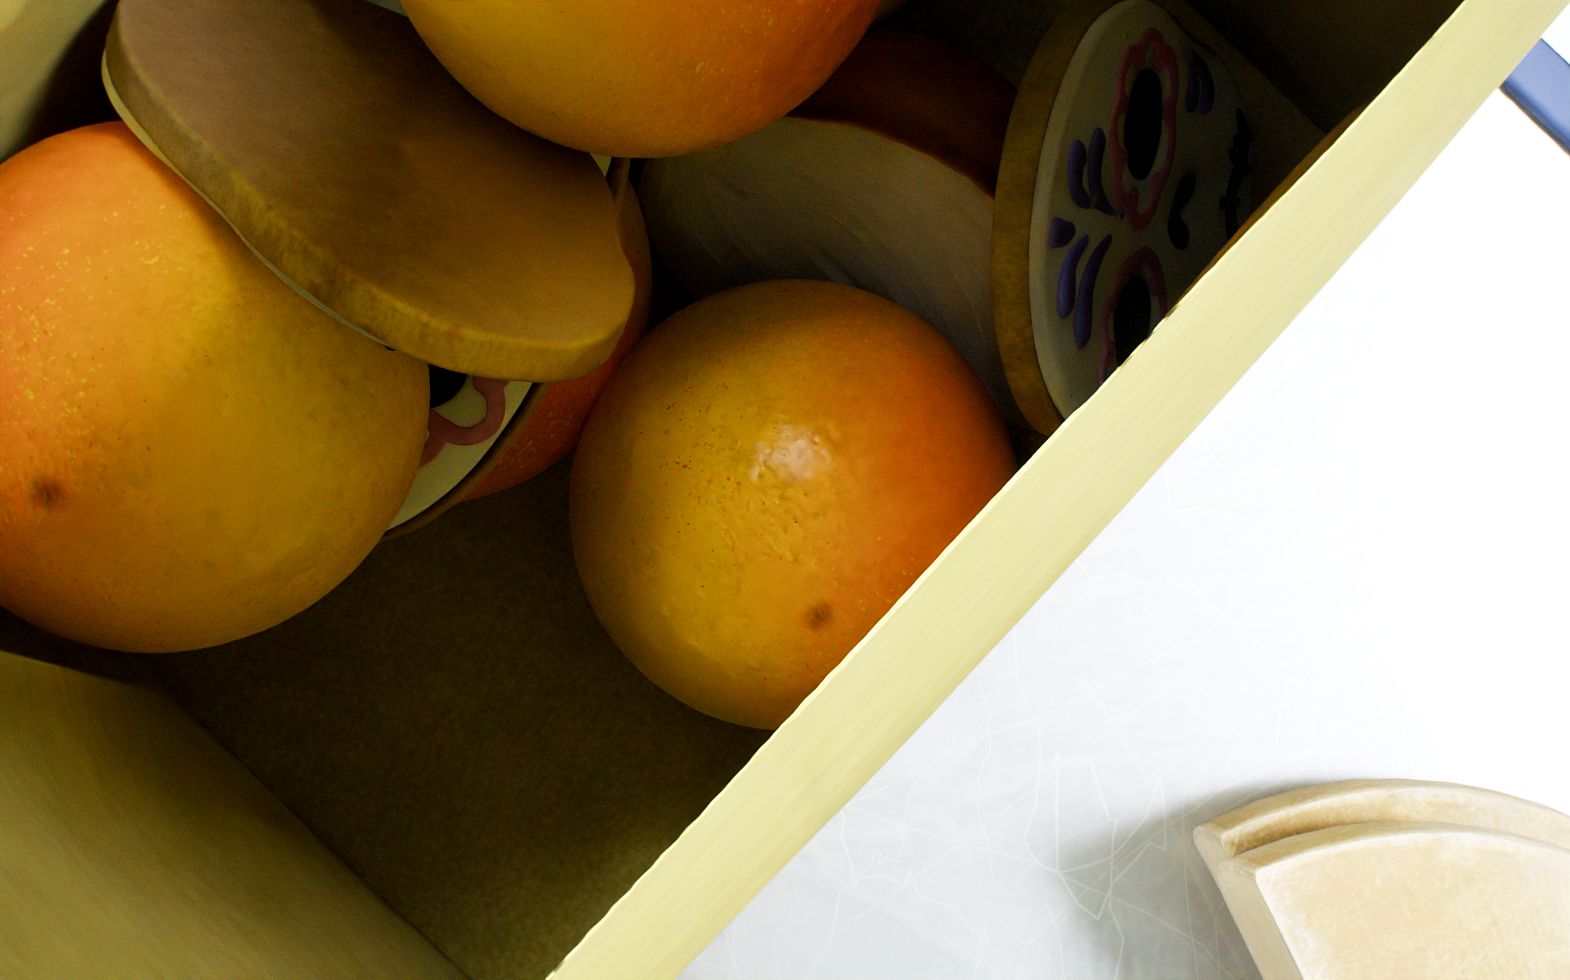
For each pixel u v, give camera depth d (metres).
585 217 0.437
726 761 0.550
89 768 0.404
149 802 0.427
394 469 0.433
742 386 0.483
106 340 0.406
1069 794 0.549
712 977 0.547
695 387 0.486
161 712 0.470
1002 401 0.531
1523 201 0.559
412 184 0.423
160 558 0.415
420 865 0.549
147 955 0.350
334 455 0.421
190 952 0.374
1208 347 0.295
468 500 0.555
